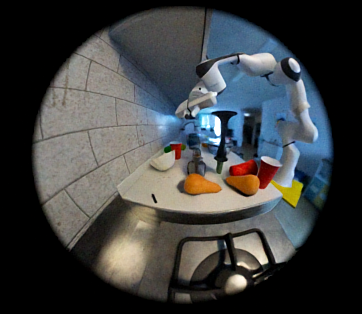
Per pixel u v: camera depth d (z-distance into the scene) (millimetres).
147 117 364
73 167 66
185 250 91
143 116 327
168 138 751
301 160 585
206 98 216
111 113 157
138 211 204
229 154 526
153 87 369
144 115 334
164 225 151
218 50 428
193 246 99
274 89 738
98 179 126
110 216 129
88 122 95
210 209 163
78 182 73
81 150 86
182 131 780
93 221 75
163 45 117
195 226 147
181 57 193
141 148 333
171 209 171
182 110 299
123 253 97
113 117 168
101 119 129
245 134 5491
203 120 5797
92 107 95
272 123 1466
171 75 337
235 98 2061
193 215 164
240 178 200
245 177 185
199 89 265
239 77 872
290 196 140
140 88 259
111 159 175
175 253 84
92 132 110
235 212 149
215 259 63
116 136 191
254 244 62
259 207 139
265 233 71
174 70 290
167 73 312
